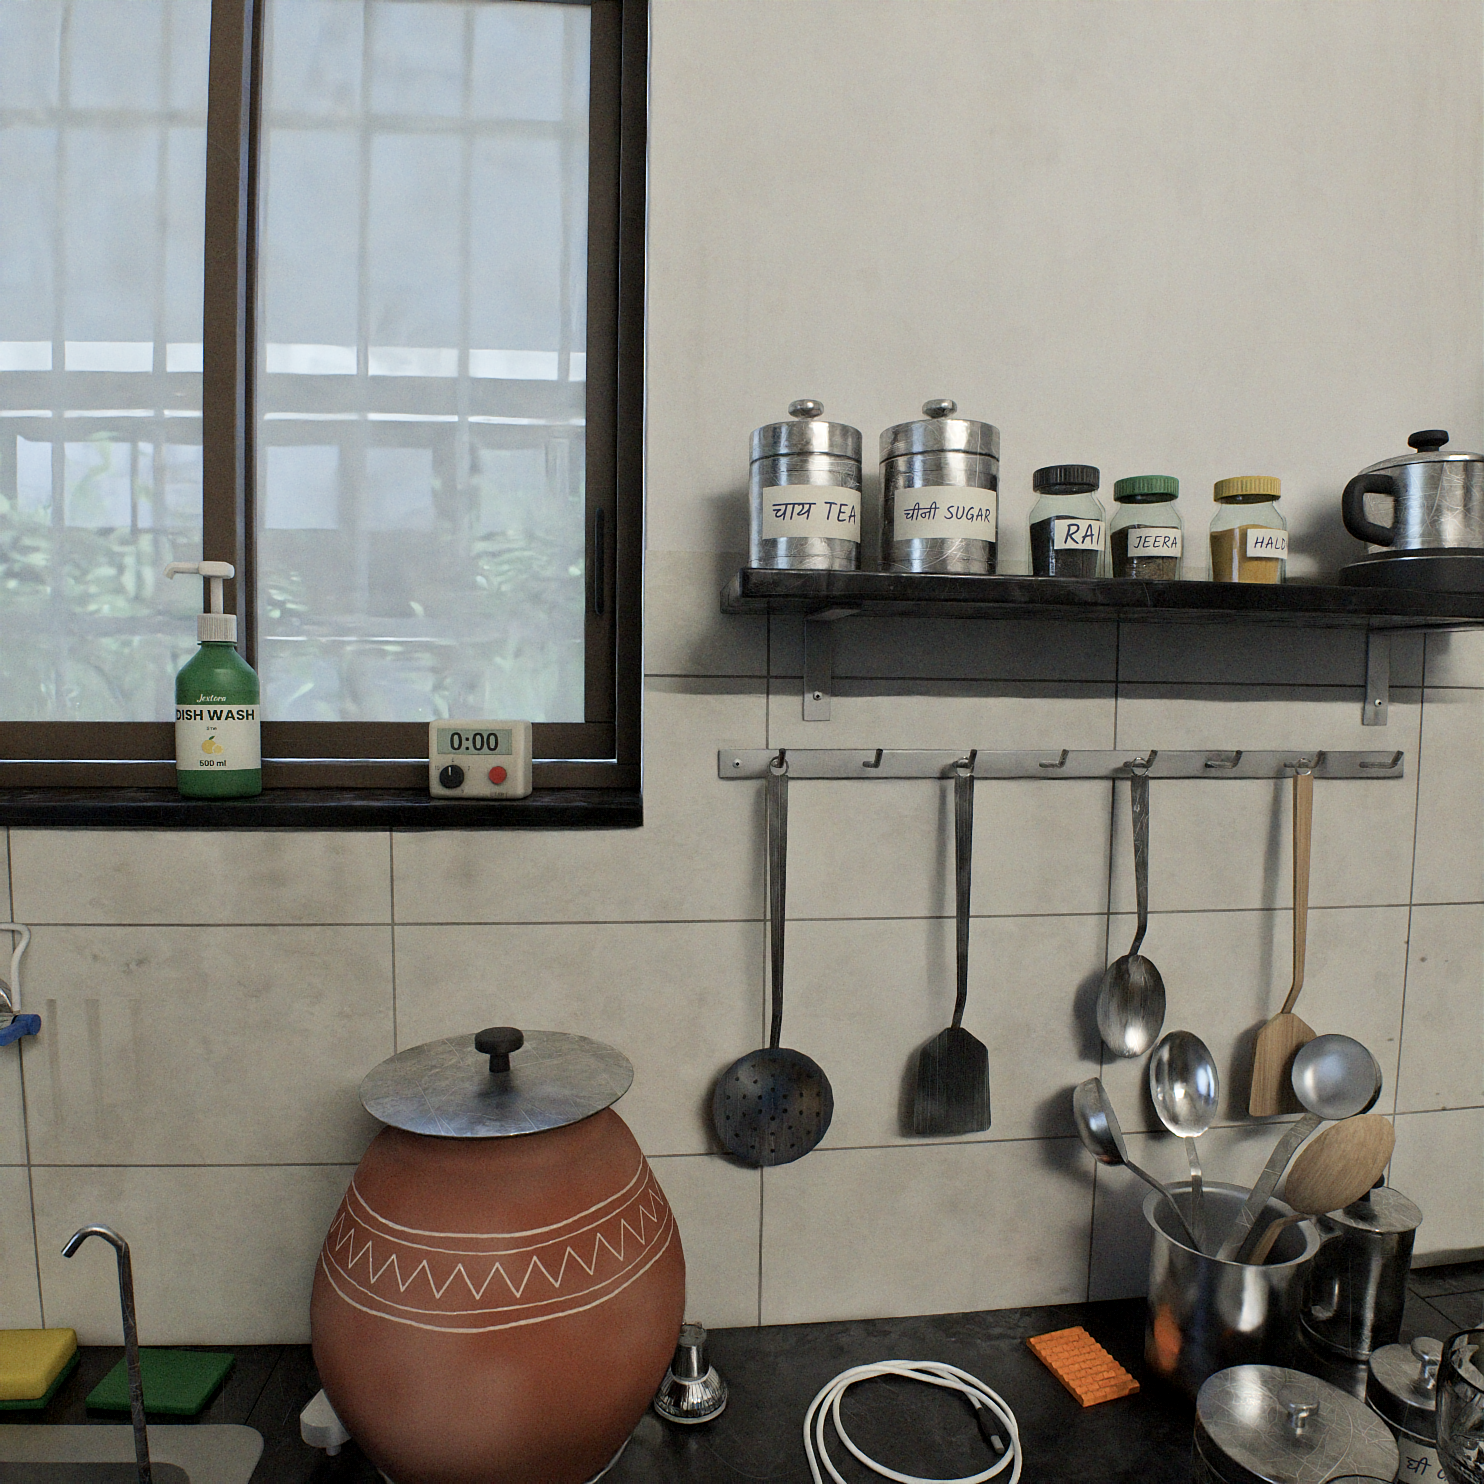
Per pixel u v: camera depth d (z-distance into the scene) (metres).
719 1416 0.716
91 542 0.843
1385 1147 0.623
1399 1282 0.758
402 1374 0.522
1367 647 0.843
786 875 0.803
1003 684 0.812
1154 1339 0.748
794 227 0.777
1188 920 0.843
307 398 0.883
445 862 0.772
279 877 0.759
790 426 0.666
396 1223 0.552
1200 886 0.842
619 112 0.887
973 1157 0.836
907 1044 0.823
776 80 0.768
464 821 0.760
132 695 0.855
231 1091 0.766
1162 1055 0.845
